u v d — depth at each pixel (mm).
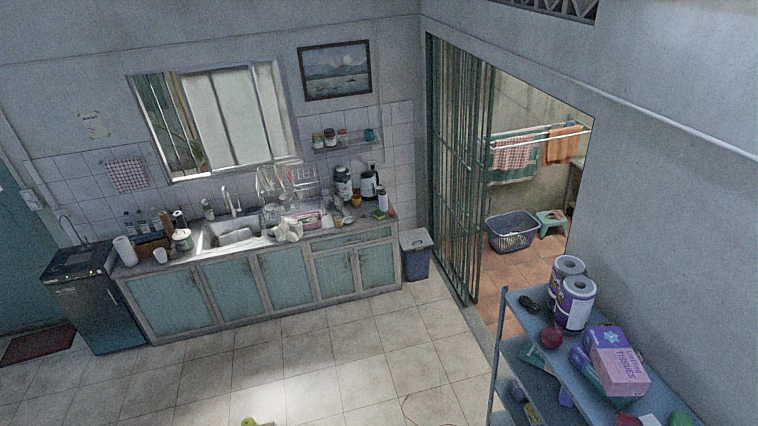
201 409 3019
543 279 3848
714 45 1061
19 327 3762
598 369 1376
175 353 3460
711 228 1167
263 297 3501
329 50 3128
